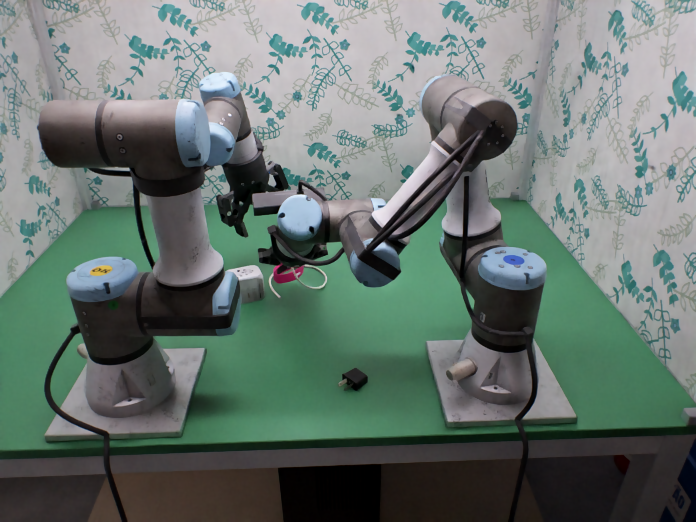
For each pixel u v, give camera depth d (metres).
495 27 1.278
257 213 0.912
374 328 0.971
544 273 0.718
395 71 1.318
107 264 0.737
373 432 0.757
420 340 0.940
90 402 0.771
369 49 1.291
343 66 1.307
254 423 0.774
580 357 0.897
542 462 1.832
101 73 1.293
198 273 0.682
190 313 0.701
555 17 1.254
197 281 0.679
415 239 1.279
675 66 0.830
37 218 1.213
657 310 0.893
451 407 0.781
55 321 0.997
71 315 1.014
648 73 0.901
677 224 0.835
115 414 0.764
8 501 1.714
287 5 1.237
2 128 1.092
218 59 1.288
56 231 1.296
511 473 1.515
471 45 1.295
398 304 1.038
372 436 0.751
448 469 1.529
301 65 1.302
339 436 0.752
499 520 1.389
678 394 0.819
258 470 1.530
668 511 1.406
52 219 1.279
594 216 1.098
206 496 1.457
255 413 0.791
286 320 0.995
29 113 1.192
